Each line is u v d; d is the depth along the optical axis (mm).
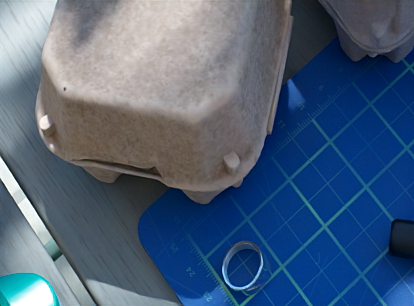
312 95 505
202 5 446
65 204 500
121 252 488
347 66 509
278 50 471
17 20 539
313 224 482
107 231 493
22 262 491
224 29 440
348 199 484
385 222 479
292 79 509
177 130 433
